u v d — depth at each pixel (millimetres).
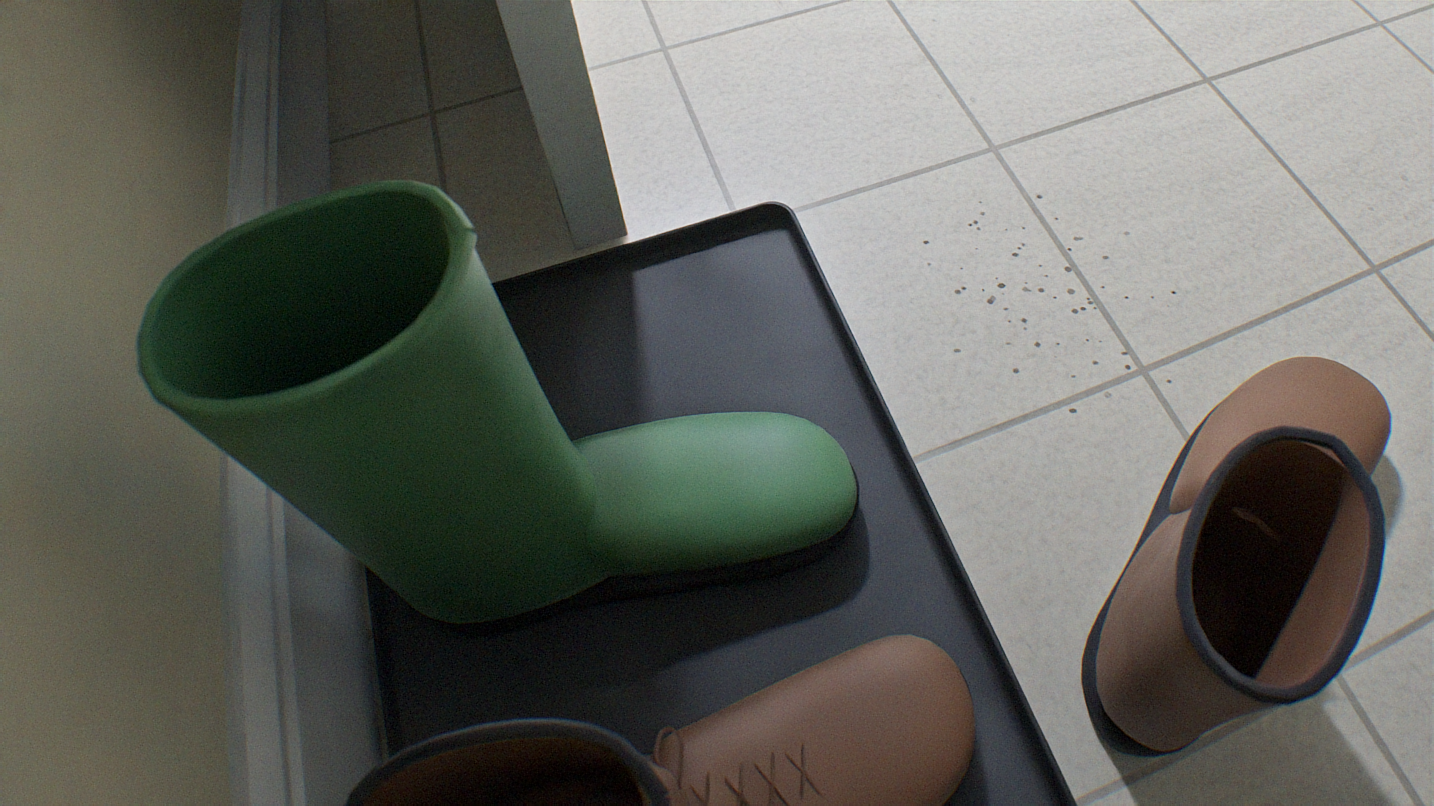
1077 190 765
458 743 354
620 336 699
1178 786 471
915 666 477
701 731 445
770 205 748
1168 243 722
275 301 383
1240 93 825
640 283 730
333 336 415
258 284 373
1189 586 377
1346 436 539
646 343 694
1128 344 666
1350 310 666
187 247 524
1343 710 486
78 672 302
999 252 730
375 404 329
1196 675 371
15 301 340
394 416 340
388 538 416
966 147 805
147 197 489
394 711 517
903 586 562
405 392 334
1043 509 591
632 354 688
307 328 403
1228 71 844
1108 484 598
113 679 321
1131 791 472
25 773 257
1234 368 645
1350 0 901
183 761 345
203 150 591
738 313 706
